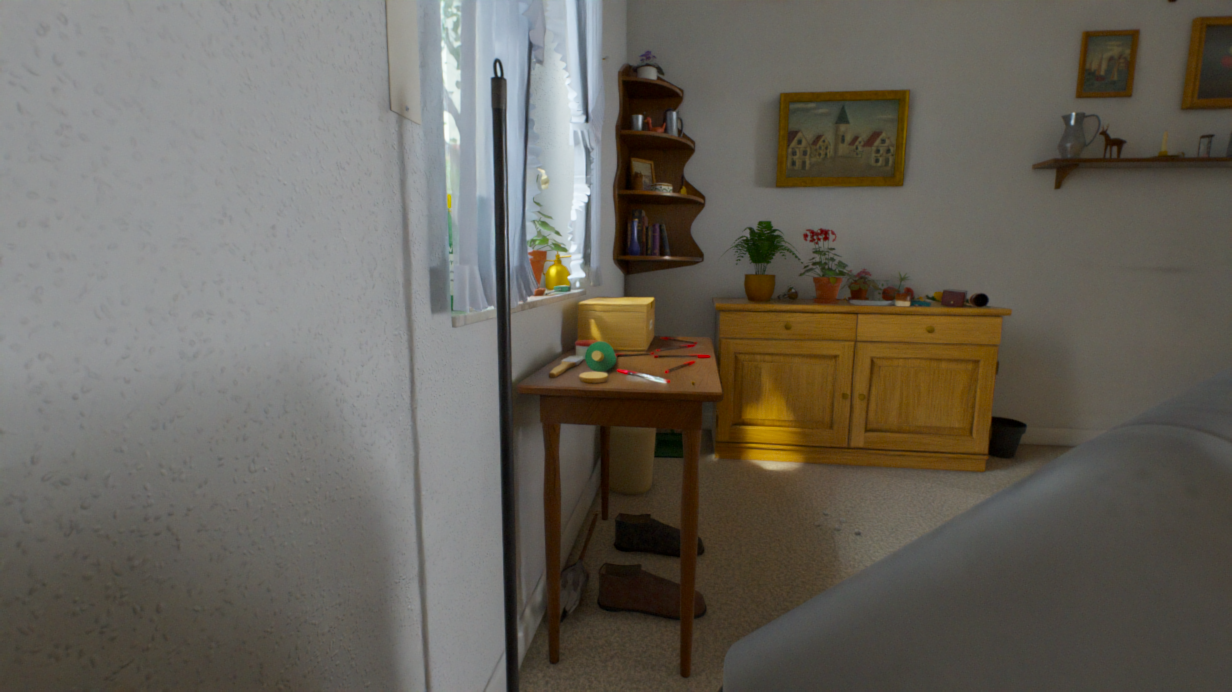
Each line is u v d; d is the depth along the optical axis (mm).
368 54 595
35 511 300
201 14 393
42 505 303
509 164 876
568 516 1655
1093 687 164
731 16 2605
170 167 374
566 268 1719
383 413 644
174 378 381
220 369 418
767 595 1425
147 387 362
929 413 2284
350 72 565
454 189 723
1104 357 2601
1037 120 2499
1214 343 2531
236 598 438
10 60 283
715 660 1187
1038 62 2467
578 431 1771
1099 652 163
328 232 538
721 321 2340
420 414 732
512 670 719
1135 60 2394
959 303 2216
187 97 385
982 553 192
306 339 512
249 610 452
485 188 805
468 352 884
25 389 294
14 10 284
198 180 395
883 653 226
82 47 317
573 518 1679
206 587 410
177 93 377
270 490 472
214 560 417
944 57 2513
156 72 362
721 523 1825
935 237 2624
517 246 895
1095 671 164
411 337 704
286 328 486
